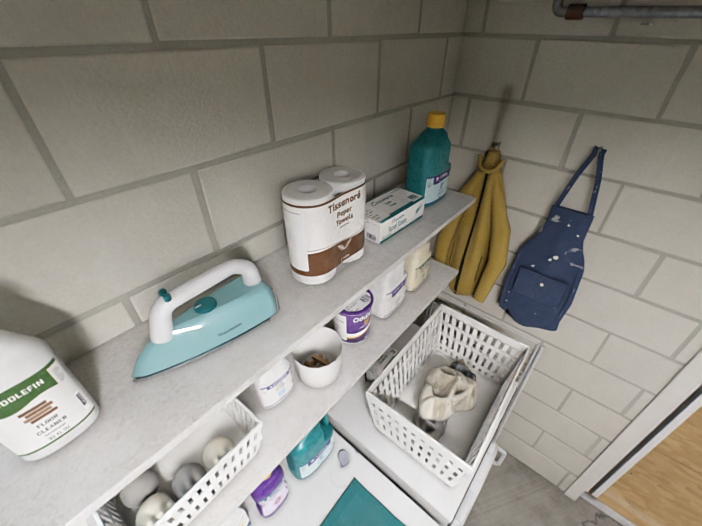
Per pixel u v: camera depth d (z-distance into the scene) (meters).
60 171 0.500
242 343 0.650
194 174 0.660
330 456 1.244
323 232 0.720
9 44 0.414
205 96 0.619
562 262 1.331
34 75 0.441
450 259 1.692
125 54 0.506
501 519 1.857
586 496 1.948
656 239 1.139
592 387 1.546
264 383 0.831
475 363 1.532
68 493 0.442
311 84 0.795
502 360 1.828
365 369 1.004
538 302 1.473
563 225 1.269
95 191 0.543
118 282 0.626
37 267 0.523
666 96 0.973
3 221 0.473
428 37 1.086
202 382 0.579
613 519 1.862
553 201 1.298
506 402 1.429
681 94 0.951
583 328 1.447
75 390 0.479
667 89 0.964
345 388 0.947
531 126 1.233
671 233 1.105
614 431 1.574
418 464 1.225
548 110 1.177
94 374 0.590
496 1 1.134
